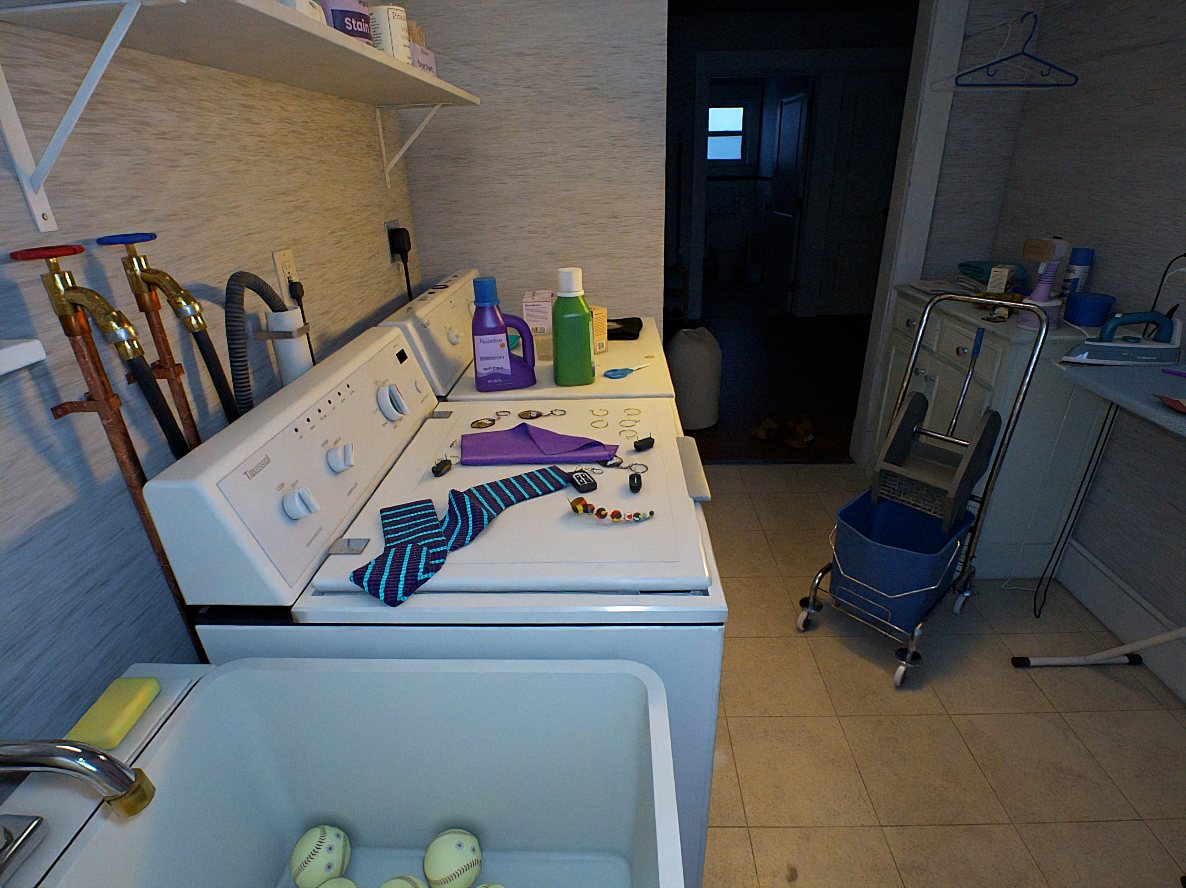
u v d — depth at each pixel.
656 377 1.439
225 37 0.755
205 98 0.941
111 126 0.759
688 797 0.840
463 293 1.720
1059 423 1.861
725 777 1.465
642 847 0.639
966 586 1.938
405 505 0.888
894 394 2.498
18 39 0.631
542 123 1.808
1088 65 1.916
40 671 0.653
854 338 4.979
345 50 0.877
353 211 1.490
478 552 0.784
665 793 0.546
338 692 0.705
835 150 5.072
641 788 0.682
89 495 0.725
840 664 1.783
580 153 1.841
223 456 0.698
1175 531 1.647
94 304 0.645
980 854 1.272
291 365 1.082
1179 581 1.635
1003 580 2.106
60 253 0.618
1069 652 1.787
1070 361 1.602
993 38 2.155
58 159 0.683
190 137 0.907
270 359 1.123
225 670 0.696
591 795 0.757
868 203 5.265
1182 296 1.613
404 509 0.878
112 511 0.759
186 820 0.625
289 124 1.193
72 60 0.700
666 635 0.713
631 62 1.734
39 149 0.659
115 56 0.763
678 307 5.542
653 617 0.702
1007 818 1.340
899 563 1.640
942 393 2.122
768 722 1.606
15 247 0.632
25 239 0.644
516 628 0.716
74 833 0.519
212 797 0.666
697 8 4.544
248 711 0.717
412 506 0.885
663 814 0.528
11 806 0.541
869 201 5.257
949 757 1.488
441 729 0.722
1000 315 1.918
